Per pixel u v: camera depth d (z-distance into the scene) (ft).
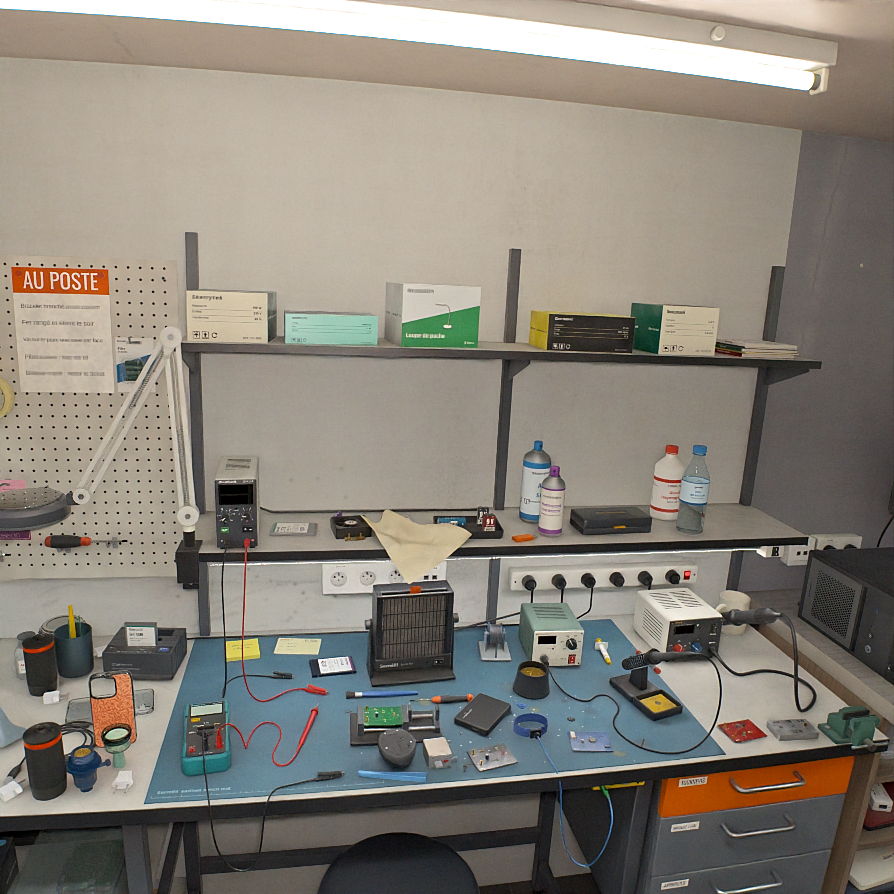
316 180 5.069
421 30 3.279
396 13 3.289
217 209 4.994
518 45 3.379
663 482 5.685
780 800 4.696
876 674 5.157
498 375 5.655
